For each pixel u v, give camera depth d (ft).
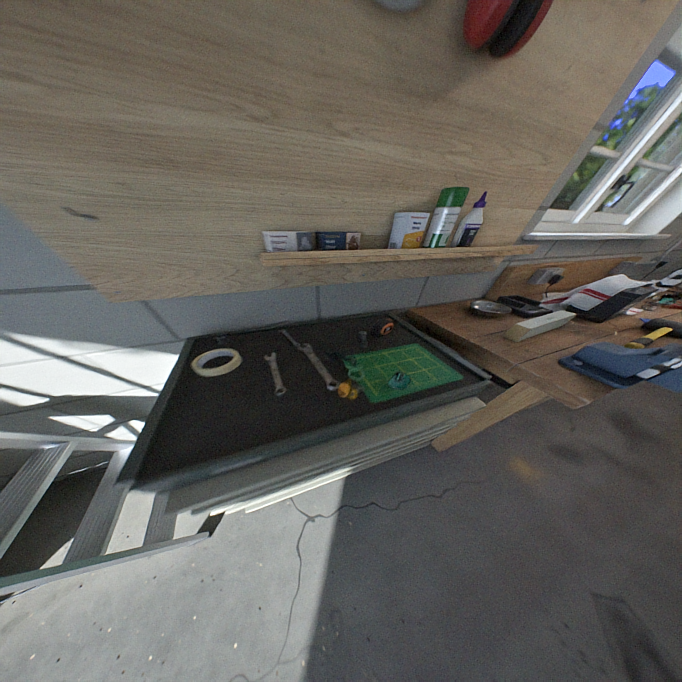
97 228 1.132
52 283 1.285
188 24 0.800
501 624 1.957
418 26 0.996
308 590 2.117
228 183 1.180
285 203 1.347
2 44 0.714
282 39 0.895
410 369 1.506
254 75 0.939
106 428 2.464
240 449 0.963
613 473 3.183
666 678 1.736
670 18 1.372
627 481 3.086
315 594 2.095
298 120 1.091
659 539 2.515
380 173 1.408
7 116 0.812
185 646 1.826
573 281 3.626
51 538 2.424
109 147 0.949
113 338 1.678
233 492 0.913
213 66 0.886
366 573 2.227
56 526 2.520
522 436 3.716
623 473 3.186
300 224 1.473
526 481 3.060
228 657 1.784
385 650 1.826
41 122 0.846
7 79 0.760
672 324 2.127
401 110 1.203
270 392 1.287
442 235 1.716
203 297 1.687
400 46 1.023
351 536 2.488
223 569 2.234
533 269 2.869
